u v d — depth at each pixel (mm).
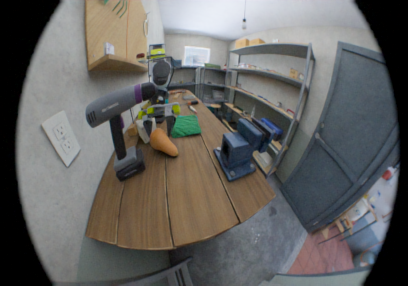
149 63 193
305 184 706
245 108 2068
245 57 1556
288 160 1135
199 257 585
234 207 189
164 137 275
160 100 254
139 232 115
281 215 850
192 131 380
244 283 348
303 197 713
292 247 472
